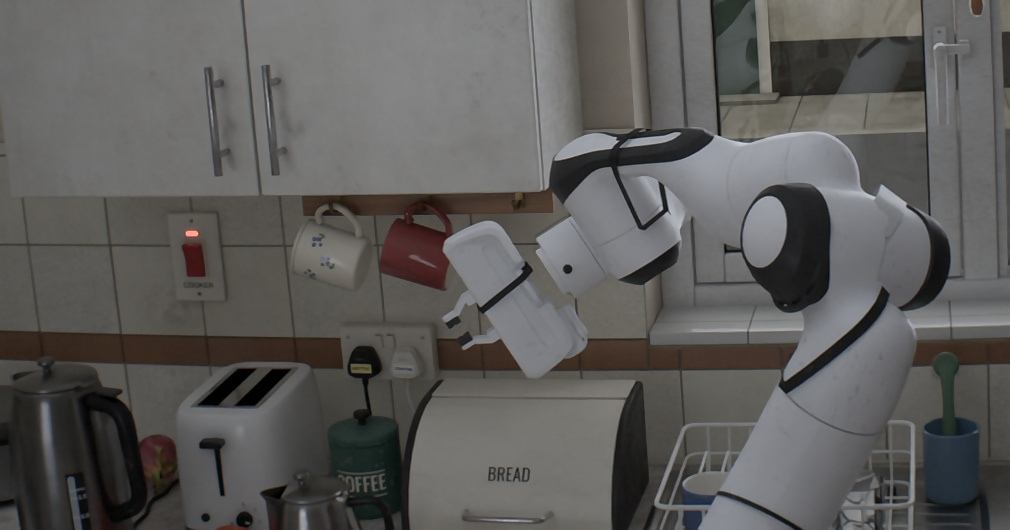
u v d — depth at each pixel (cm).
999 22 246.6
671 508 204.1
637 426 233.3
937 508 224.0
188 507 226.2
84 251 260.0
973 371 237.6
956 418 229.8
